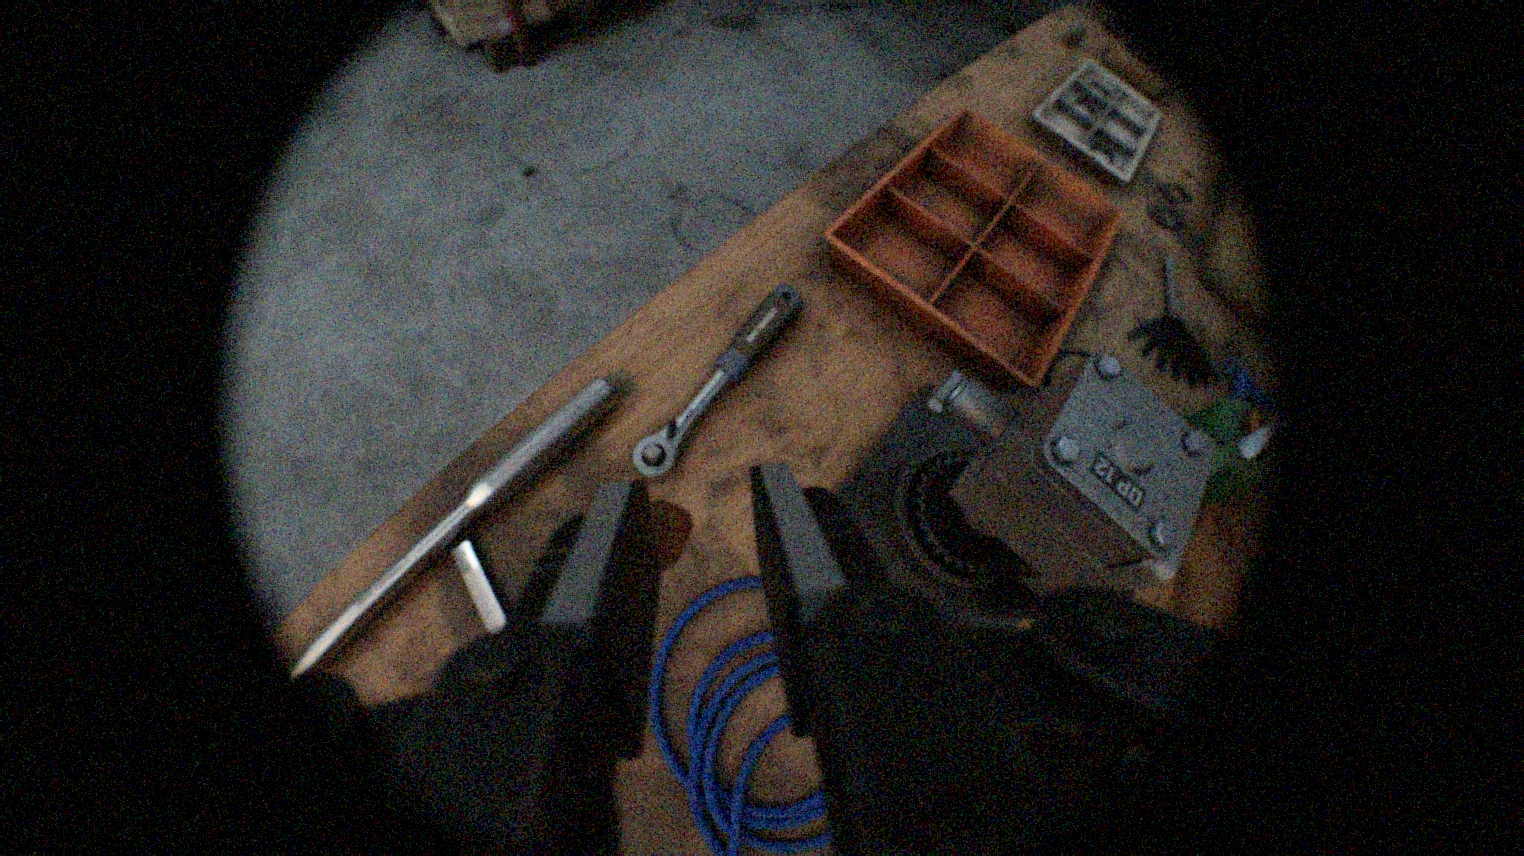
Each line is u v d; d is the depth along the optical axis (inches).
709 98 73.11
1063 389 8.10
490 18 64.27
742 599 12.44
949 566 11.98
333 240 55.46
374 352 50.06
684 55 77.59
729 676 11.50
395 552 11.83
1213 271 19.03
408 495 44.56
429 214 58.46
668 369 14.88
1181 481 7.19
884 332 16.33
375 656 10.74
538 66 73.03
